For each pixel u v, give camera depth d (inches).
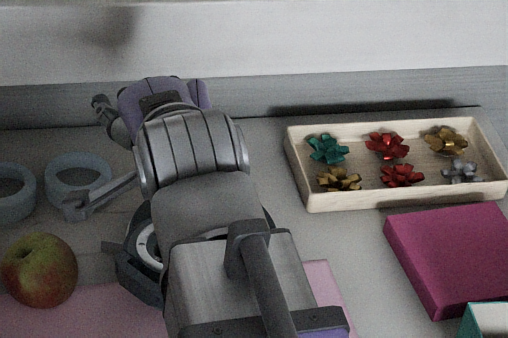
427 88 51.58
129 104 33.69
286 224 44.90
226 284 23.59
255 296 22.03
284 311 21.39
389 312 41.65
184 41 44.13
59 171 46.01
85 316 39.93
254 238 22.71
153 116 31.01
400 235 43.72
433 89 51.71
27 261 38.40
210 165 27.22
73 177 45.81
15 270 38.42
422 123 49.70
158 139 27.27
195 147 27.20
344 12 44.83
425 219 44.62
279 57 45.72
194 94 33.96
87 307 40.28
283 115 50.84
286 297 23.52
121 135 33.69
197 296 23.25
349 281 42.72
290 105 50.50
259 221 23.06
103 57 43.83
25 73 43.56
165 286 25.41
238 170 27.62
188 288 23.42
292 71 46.39
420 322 41.42
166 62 44.66
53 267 38.45
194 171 27.17
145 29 43.33
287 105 50.46
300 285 23.82
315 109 51.00
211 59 45.04
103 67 44.17
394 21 45.70
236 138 27.63
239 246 22.88
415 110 52.03
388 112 51.69
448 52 47.51
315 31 45.18
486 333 39.59
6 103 47.00
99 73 44.33
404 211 46.28
